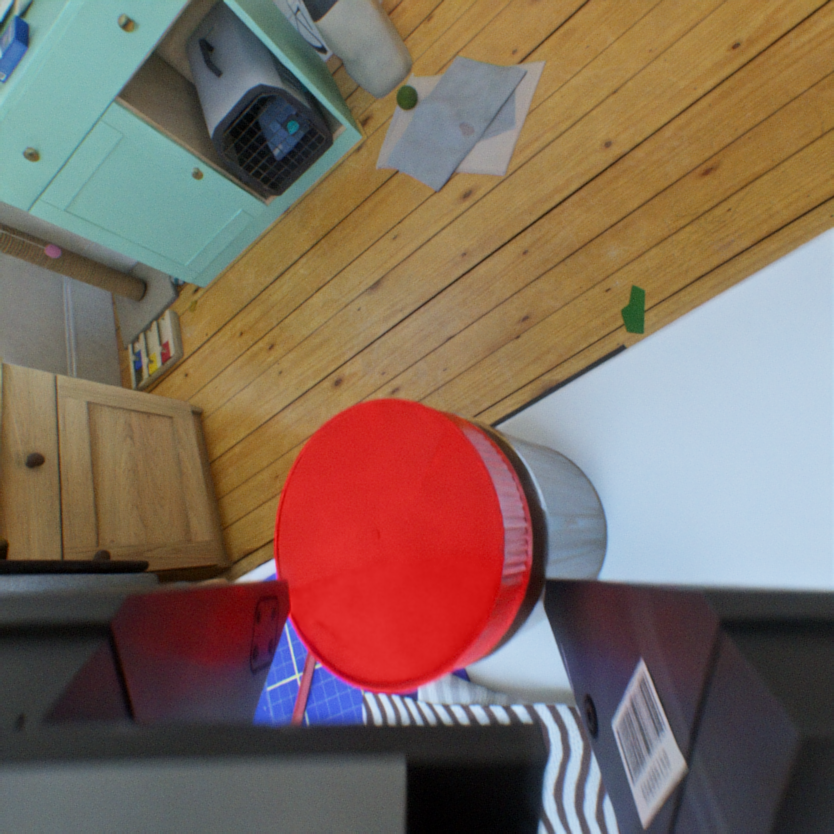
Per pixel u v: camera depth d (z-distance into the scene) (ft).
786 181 3.004
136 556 4.014
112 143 4.261
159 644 0.251
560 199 3.779
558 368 3.506
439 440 0.467
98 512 3.984
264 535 4.662
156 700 0.249
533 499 0.498
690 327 0.822
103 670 0.209
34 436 3.877
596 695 0.361
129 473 4.381
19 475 3.647
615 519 0.821
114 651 0.217
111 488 4.176
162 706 0.255
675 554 0.765
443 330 4.090
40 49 3.605
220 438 5.305
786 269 0.768
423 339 4.177
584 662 0.387
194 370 5.822
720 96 3.316
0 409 3.749
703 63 3.424
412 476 0.474
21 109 3.843
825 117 2.972
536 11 4.285
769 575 0.701
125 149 4.360
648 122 3.540
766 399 0.746
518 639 0.861
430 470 0.465
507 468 0.485
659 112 3.513
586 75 3.890
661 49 3.607
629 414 0.844
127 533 4.082
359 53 4.641
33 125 3.956
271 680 1.116
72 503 3.837
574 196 3.723
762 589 0.229
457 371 3.937
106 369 6.578
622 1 3.861
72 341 6.385
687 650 0.239
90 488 4.009
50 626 0.212
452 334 4.035
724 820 0.216
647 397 0.835
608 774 0.340
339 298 4.806
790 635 0.212
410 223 4.531
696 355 0.809
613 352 1.136
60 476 3.884
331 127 5.030
